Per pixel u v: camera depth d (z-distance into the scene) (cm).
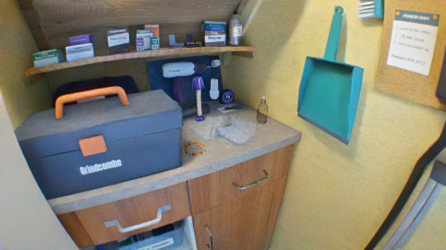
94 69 71.7
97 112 40.3
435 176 26.4
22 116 39.3
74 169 34.6
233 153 55.8
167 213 50.9
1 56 30.1
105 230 42.4
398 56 34.2
